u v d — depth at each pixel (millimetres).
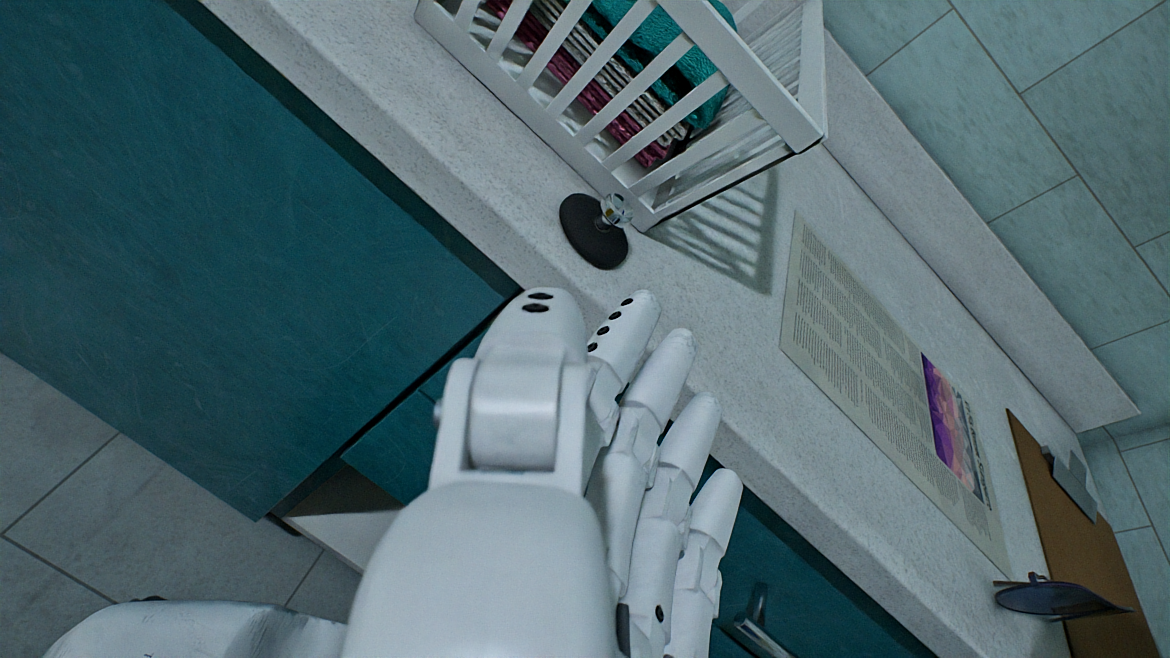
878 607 440
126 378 592
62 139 402
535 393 60
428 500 50
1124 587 670
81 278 503
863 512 390
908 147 720
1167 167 666
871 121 715
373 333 426
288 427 550
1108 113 653
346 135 327
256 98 330
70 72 362
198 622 426
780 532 421
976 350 756
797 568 441
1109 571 663
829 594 449
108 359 579
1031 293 782
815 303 499
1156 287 746
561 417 59
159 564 731
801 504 366
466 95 330
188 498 780
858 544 373
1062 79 647
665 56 293
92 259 480
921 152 719
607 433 139
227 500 706
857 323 538
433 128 299
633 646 118
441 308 388
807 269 523
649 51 365
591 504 136
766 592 461
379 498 815
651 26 371
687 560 160
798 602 468
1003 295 795
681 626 147
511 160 328
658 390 161
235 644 435
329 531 756
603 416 142
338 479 793
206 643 423
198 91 340
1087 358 812
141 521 739
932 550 427
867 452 434
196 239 423
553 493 52
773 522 417
